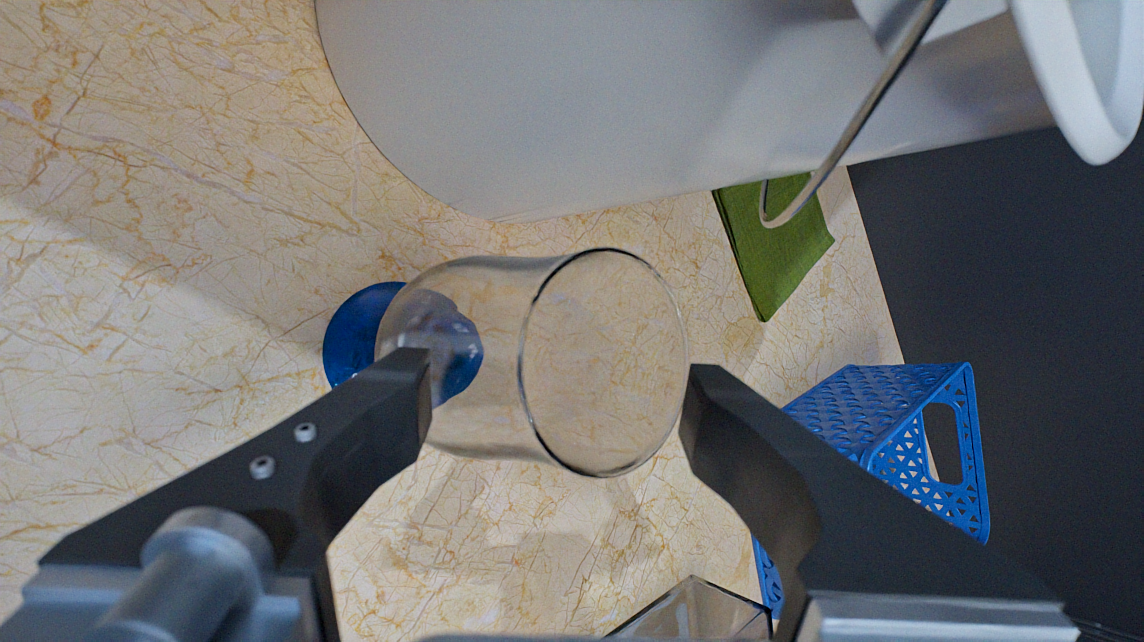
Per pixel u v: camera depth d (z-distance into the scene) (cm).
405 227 28.6
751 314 49.1
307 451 10.4
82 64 20.7
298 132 25.5
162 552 6.9
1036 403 62.9
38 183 19.8
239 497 9.1
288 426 11.1
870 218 63.9
